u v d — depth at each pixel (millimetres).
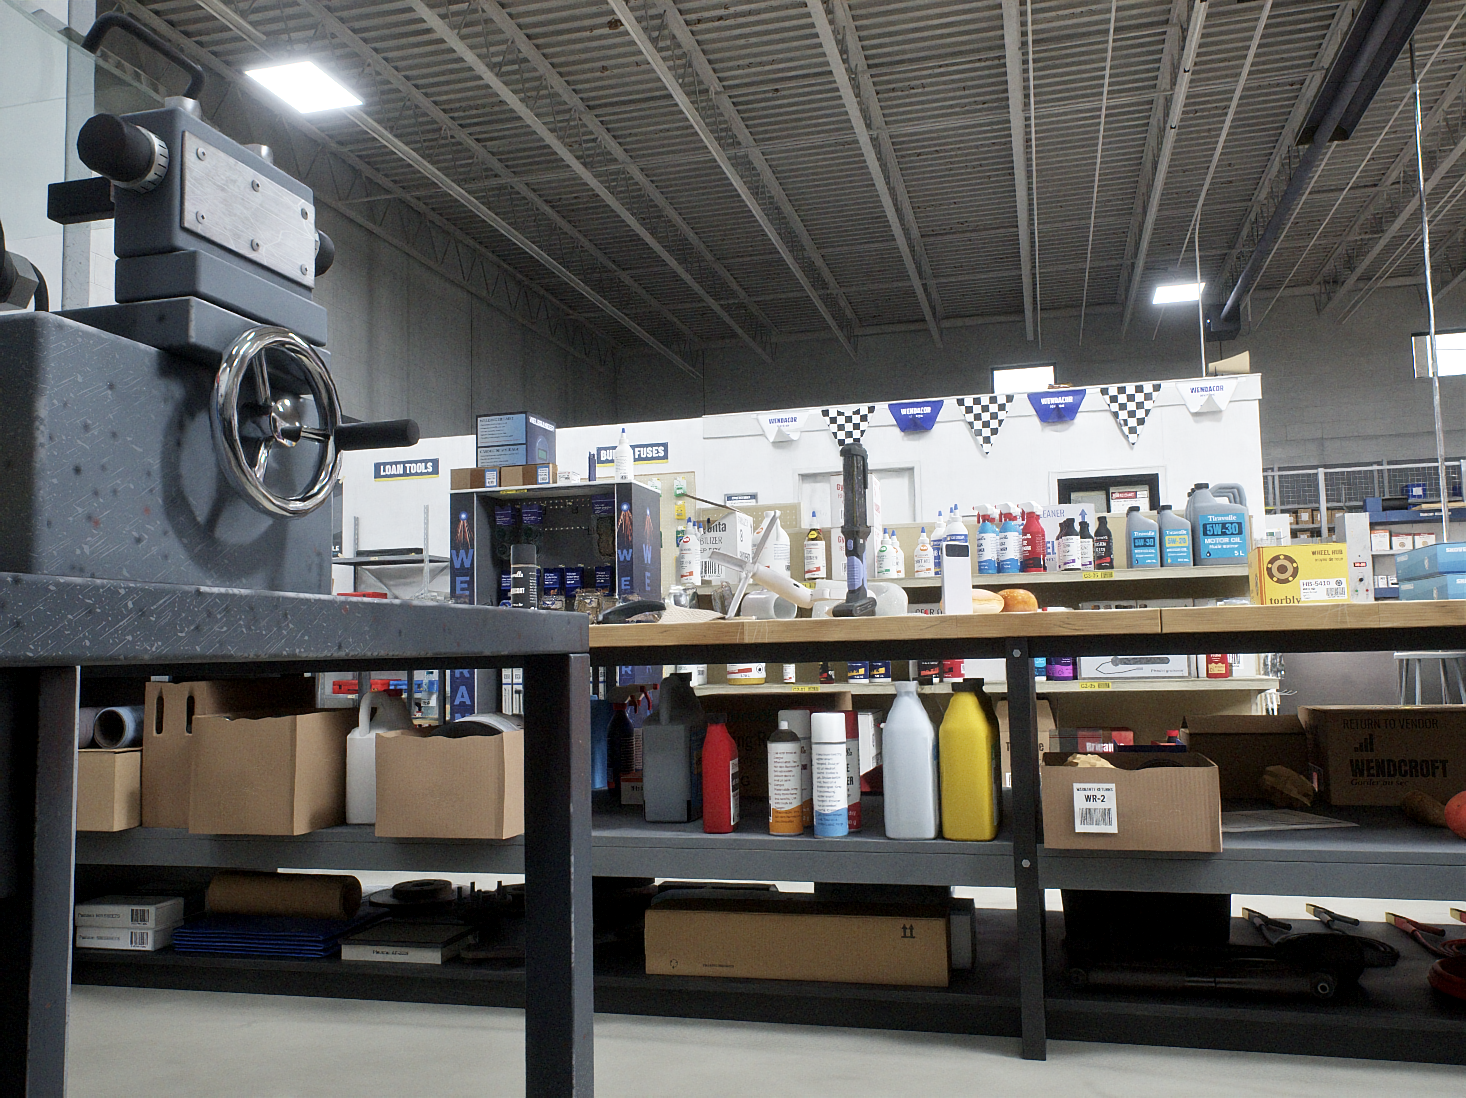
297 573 811
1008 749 4486
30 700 1265
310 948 2631
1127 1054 2125
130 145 680
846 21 8193
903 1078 2029
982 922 2819
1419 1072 2013
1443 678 6177
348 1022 2418
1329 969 2199
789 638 2266
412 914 3054
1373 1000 2153
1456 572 2416
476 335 12712
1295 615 2044
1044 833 2089
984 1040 2216
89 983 2755
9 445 612
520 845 2386
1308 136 8304
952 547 2264
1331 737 2560
